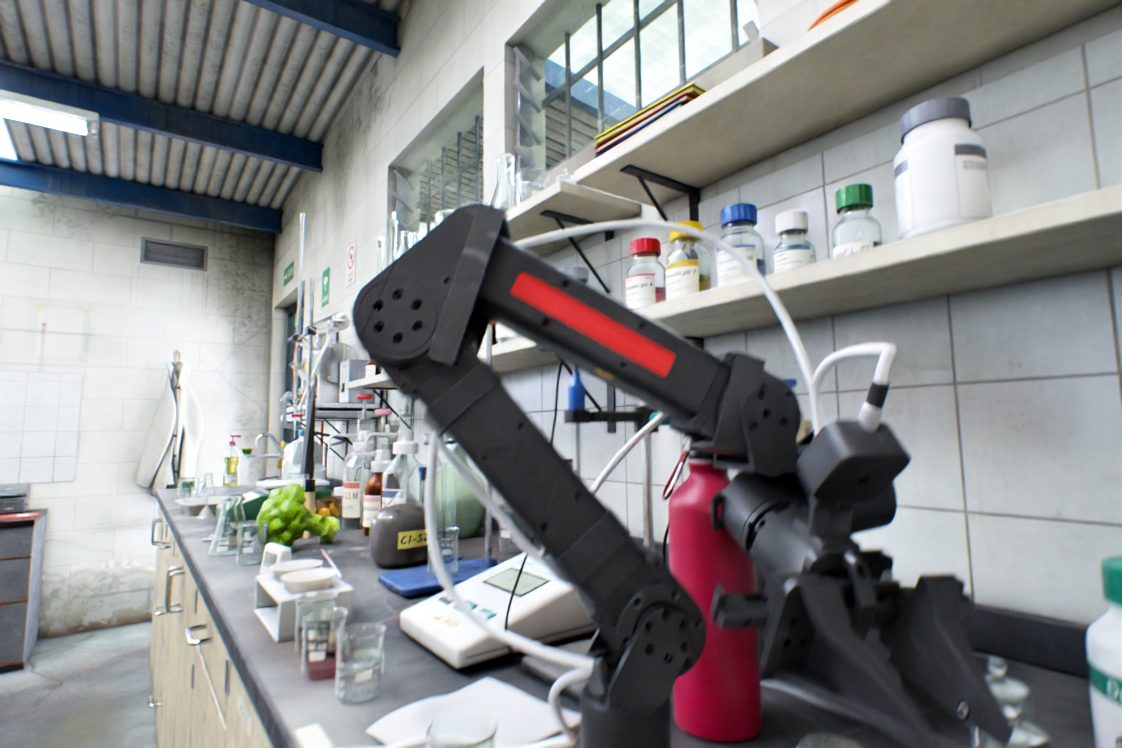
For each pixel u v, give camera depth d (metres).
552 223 1.232
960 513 0.703
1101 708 0.349
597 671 0.378
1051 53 0.661
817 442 0.347
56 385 3.619
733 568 0.493
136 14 2.373
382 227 2.470
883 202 0.796
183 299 4.062
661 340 0.412
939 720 0.511
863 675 0.288
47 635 3.494
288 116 3.094
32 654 3.225
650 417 0.672
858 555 0.351
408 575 0.997
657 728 0.382
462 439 0.385
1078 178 0.631
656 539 1.100
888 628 0.354
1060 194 0.642
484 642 0.632
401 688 0.591
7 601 2.960
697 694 0.488
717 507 0.448
